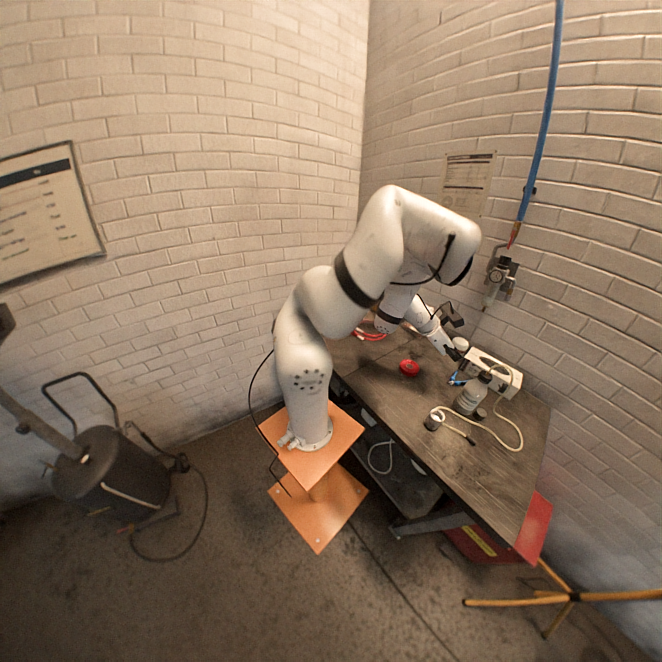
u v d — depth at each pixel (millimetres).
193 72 351
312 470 378
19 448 417
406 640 384
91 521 582
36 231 301
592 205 288
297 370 256
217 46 327
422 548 724
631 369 288
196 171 561
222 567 617
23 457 436
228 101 472
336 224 1056
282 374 266
